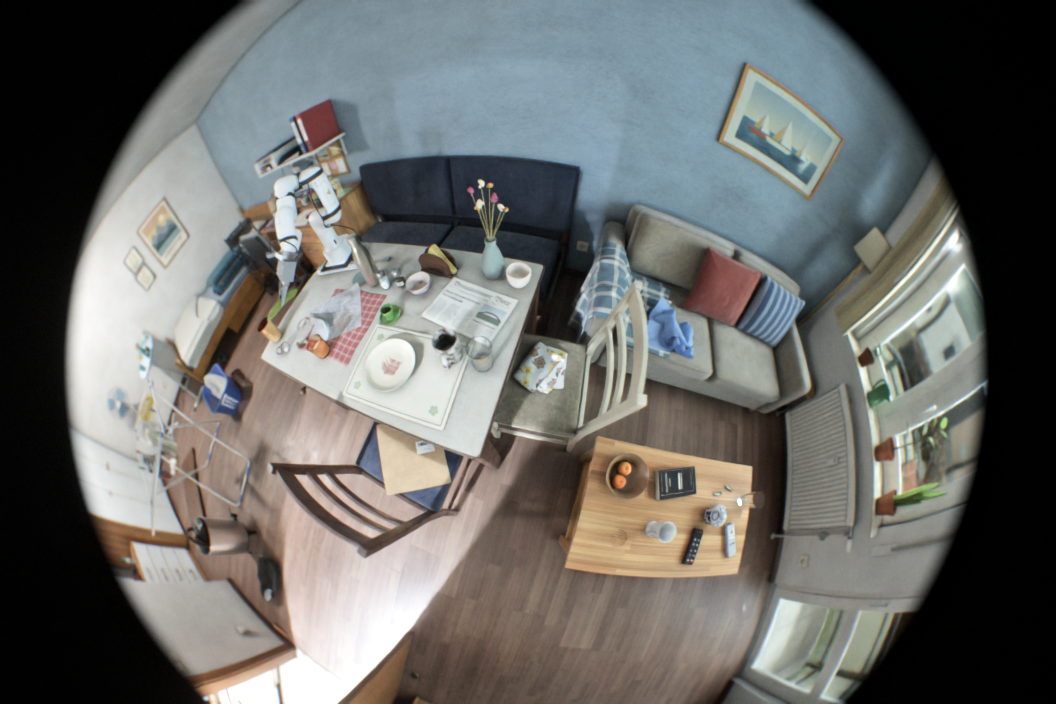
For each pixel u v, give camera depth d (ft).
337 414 4.724
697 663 2.277
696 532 2.660
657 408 4.968
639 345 2.288
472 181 4.323
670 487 2.931
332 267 3.170
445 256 2.998
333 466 2.461
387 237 5.123
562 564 3.690
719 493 2.903
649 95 2.294
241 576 2.437
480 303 2.940
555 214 4.591
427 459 3.026
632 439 4.693
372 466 2.948
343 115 3.104
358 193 4.966
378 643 2.624
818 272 3.234
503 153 3.994
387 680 1.675
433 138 3.820
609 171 3.818
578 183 4.126
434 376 2.548
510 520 4.040
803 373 3.219
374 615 2.943
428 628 2.974
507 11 1.376
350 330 2.793
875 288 1.618
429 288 3.075
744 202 3.153
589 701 2.130
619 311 2.873
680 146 2.878
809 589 1.813
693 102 2.085
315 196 4.318
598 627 3.073
